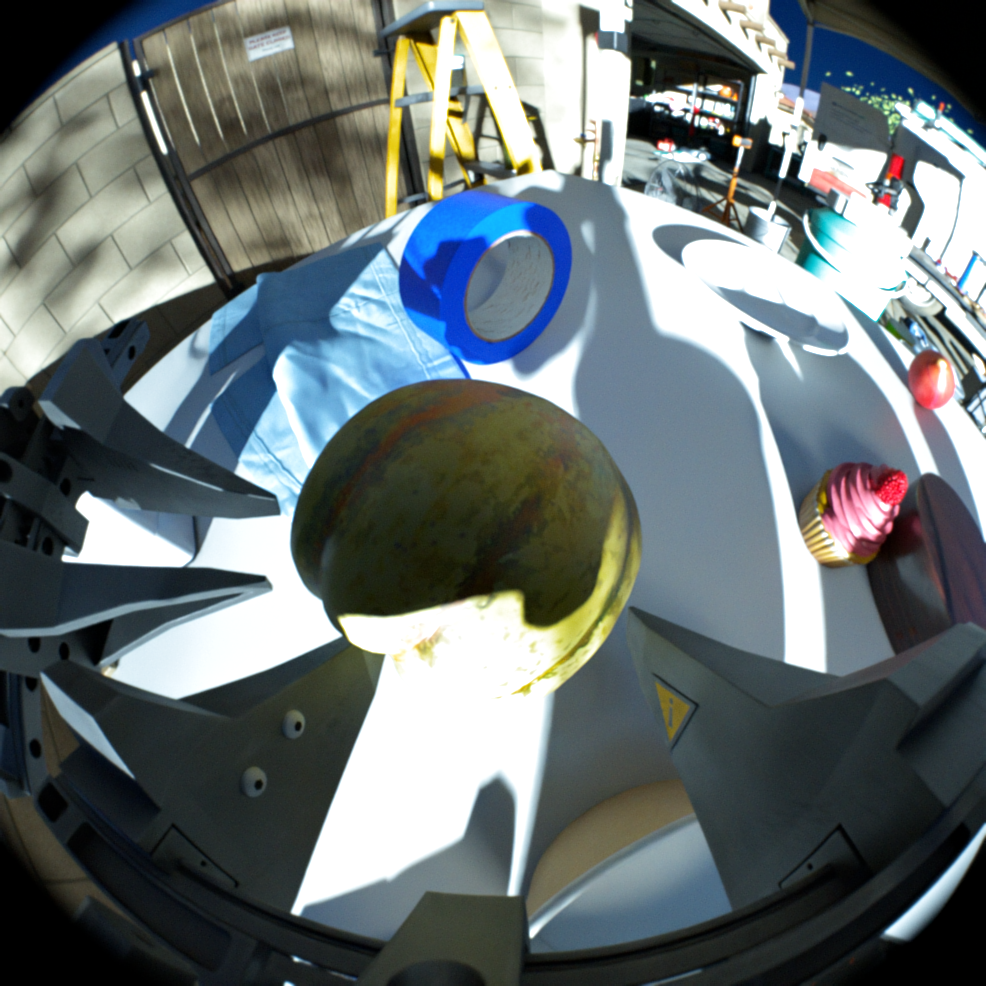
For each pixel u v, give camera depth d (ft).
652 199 1.553
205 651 0.548
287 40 1.631
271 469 0.747
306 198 3.939
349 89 2.892
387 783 0.444
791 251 6.374
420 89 3.416
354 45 2.260
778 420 0.742
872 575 0.512
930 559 0.343
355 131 3.552
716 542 0.611
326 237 4.670
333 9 1.505
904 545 0.418
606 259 1.130
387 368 0.867
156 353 3.613
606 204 1.468
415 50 1.714
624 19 3.228
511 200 0.560
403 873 0.356
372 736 0.485
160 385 1.019
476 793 0.436
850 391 0.791
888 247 1.060
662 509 0.652
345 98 2.988
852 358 0.871
